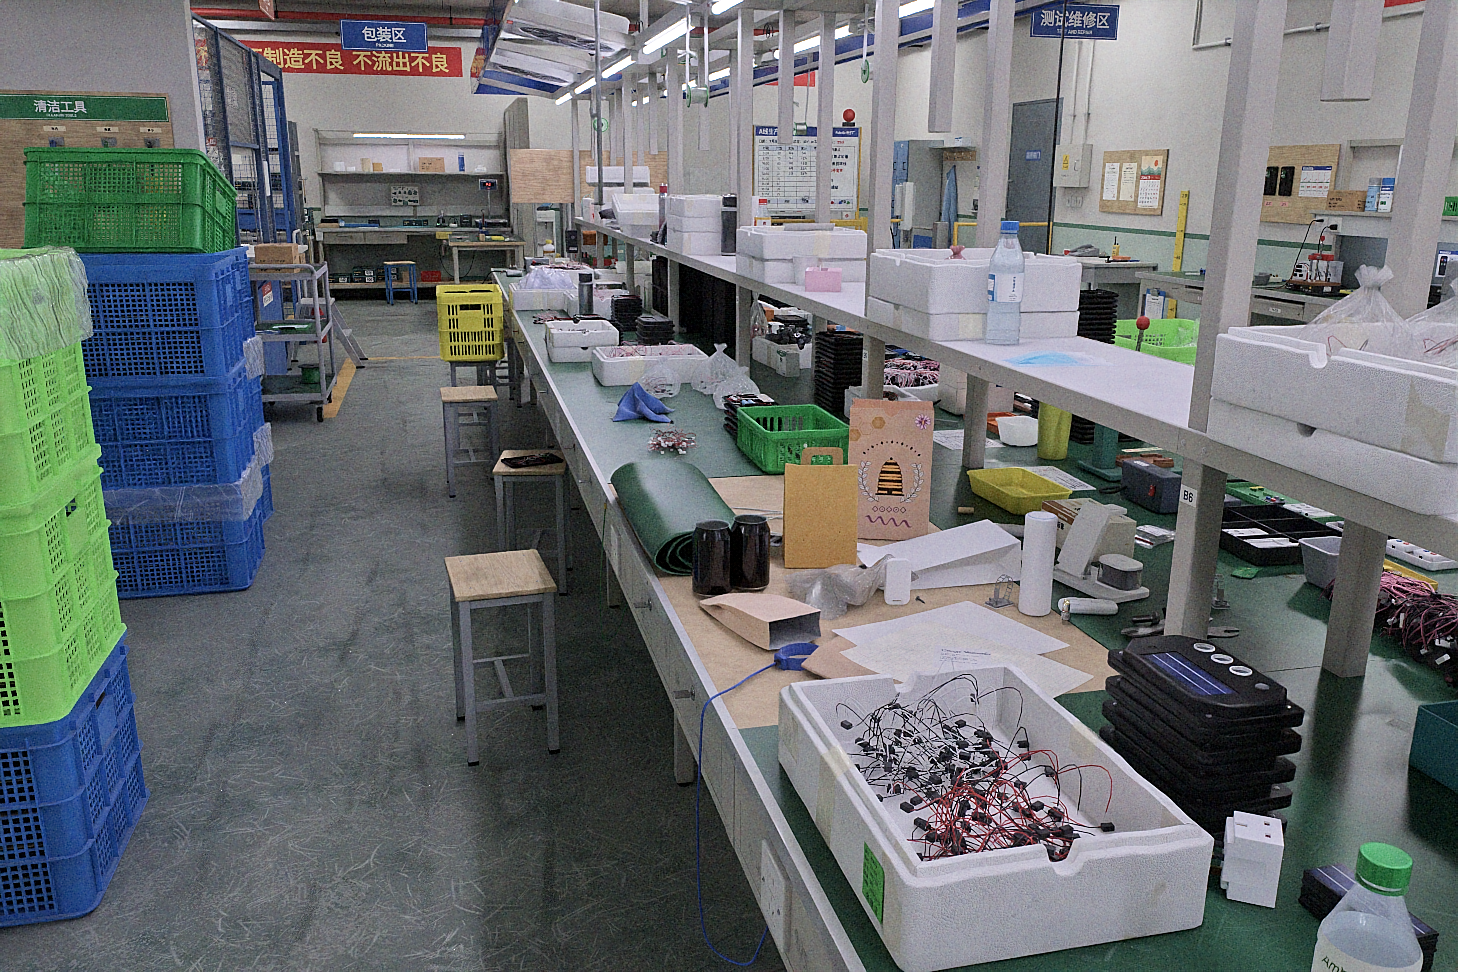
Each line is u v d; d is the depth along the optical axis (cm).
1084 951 102.2
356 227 1280.1
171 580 394.0
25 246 409.5
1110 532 204.8
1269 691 118.0
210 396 381.6
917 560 194.6
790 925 119.2
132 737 260.3
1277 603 186.2
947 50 243.6
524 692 324.7
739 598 176.9
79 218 413.8
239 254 453.4
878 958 101.1
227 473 389.3
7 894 226.0
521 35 491.3
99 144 581.8
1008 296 213.0
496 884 237.2
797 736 126.0
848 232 335.8
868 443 212.9
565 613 383.1
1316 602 186.7
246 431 414.6
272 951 216.3
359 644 356.7
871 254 247.6
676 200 451.9
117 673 252.2
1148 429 153.2
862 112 1434.5
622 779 278.6
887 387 327.4
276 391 675.9
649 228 557.8
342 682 330.1
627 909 229.5
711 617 178.9
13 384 202.3
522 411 705.1
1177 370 189.7
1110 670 160.9
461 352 579.2
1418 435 109.0
